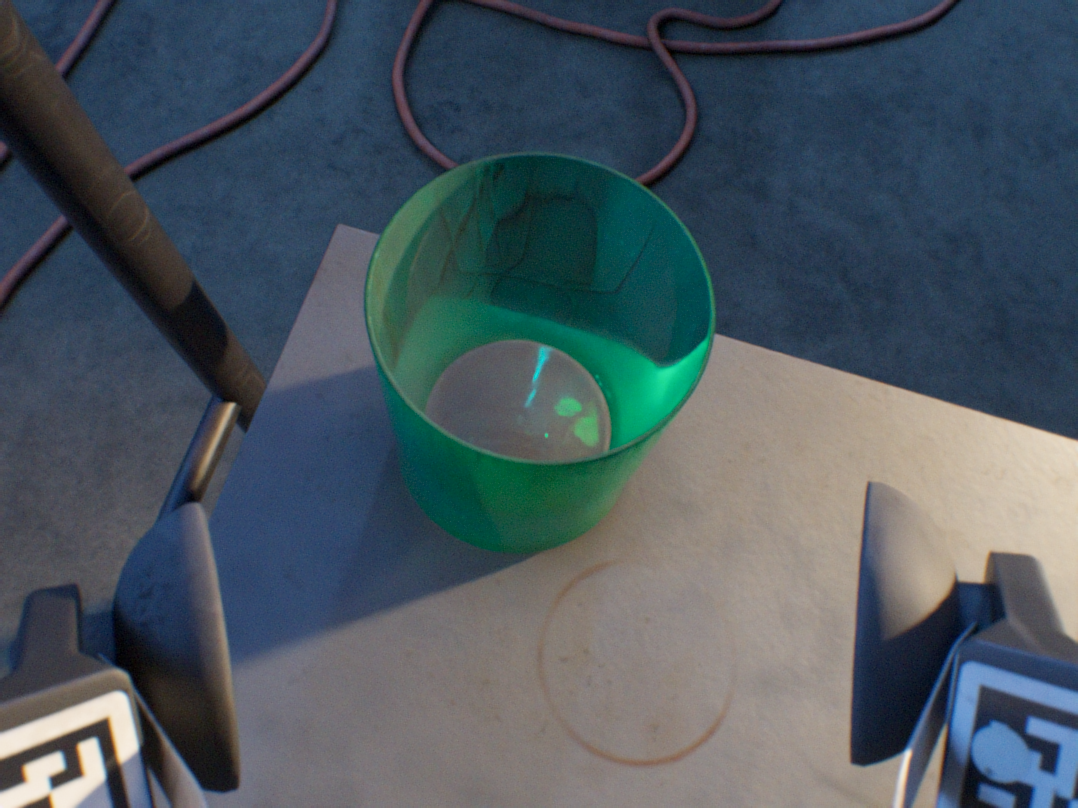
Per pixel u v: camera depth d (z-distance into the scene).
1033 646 0.097
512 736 0.289
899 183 1.131
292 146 1.067
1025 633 0.100
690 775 0.290
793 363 0.347
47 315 0.962
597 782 0.287
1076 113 1.203
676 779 0.289
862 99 1.175
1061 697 0.093
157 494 0.905
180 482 0.422
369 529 0.309
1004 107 1.194
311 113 1.087
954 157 1.155
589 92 1.136
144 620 0.113
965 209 1.126
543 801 0.283
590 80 1.144
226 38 1.116
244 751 0.280
